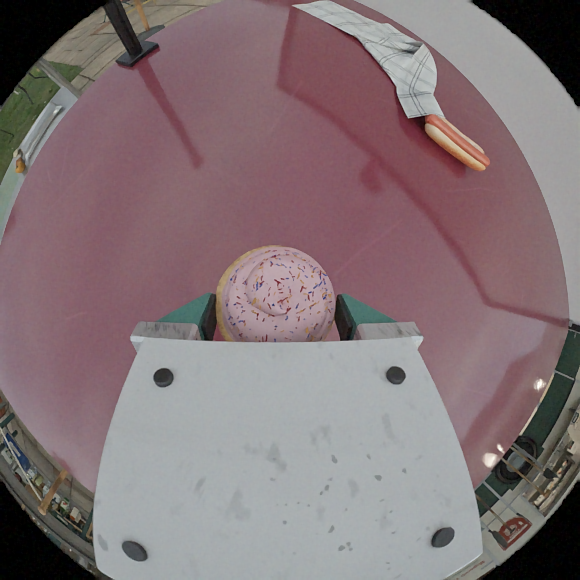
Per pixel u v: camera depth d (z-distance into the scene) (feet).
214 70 0.645
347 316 0.356
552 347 1.262
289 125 0.731
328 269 0.818
